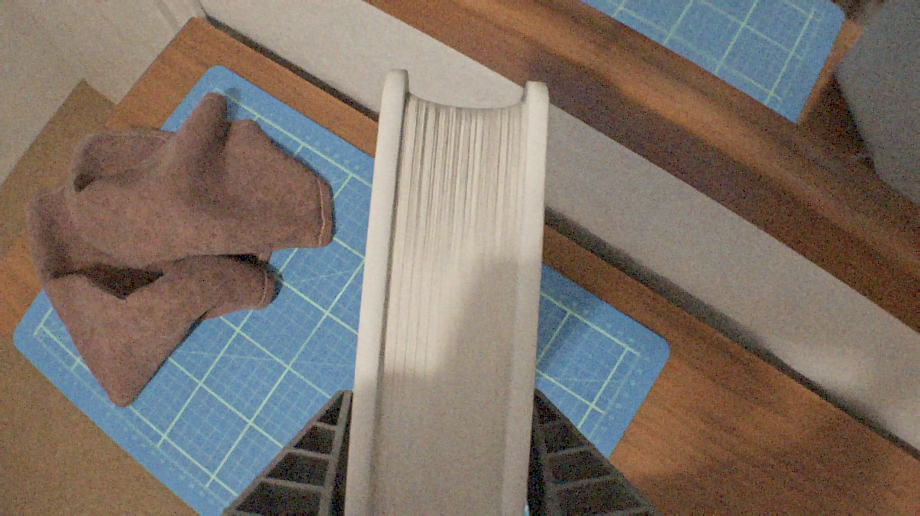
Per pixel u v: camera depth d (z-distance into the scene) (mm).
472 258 123
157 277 529
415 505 115
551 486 116
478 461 117
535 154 123
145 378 499
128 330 468
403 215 124
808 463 483
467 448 117
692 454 489
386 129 123
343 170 555
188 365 513
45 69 1500
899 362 407
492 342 121
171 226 486
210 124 526
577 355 509
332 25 495
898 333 378
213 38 599
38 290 537
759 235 390
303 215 524
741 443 490
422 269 123
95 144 543
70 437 1379
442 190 126
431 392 118
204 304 477
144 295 464
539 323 516
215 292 482
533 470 123
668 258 501
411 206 125
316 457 123
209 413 503
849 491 475
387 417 117
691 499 480
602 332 513
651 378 502
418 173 125
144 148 552
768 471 483
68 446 1374
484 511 116
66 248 531
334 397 143
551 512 110
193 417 502
